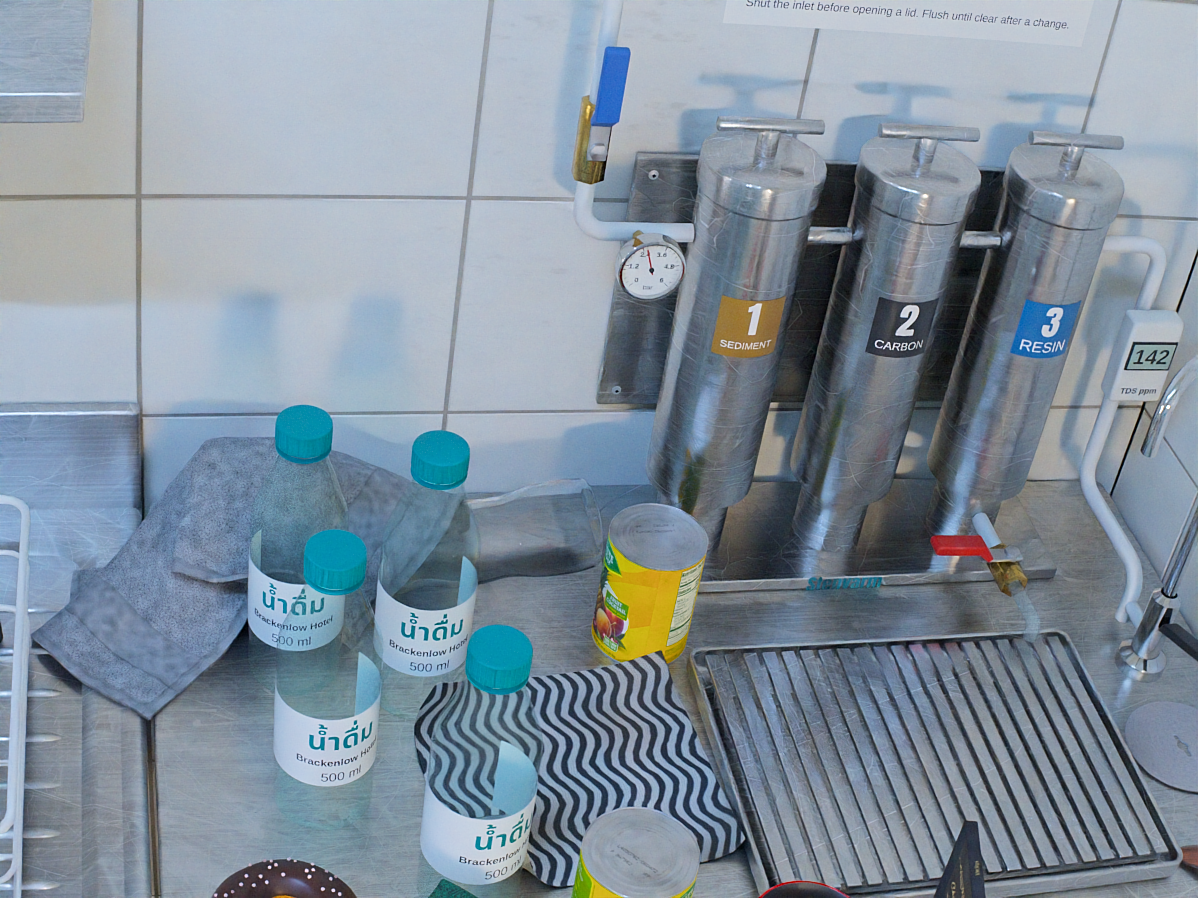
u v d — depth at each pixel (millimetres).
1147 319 1461
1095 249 1389
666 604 1382
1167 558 1620
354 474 1405
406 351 1466
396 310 1441
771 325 1370
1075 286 1402
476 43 1313
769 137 1310
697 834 1290
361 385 1478
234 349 1433
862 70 1388
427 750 1319
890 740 1386
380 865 1231
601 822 1156
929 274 1367
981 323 1448
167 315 1401
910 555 1554
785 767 1325
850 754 1344
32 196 1317
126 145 1306
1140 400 1507
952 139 1343
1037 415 1479
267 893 1155
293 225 1376
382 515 1403
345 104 1323
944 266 1371
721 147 1326
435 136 1353
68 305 1378
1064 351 1447
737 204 1303
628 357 1499
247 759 1290
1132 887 1298
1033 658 1454
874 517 1589
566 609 1462
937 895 1188
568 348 1495
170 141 1312
